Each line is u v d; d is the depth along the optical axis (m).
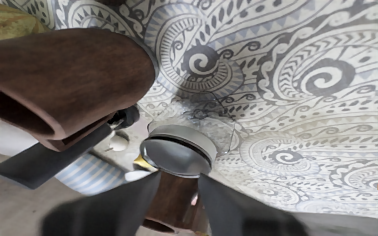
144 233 1.029
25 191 0.766
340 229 1.445
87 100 0.146
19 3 0.257
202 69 0.238
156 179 0.119
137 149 0.485
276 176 0.365
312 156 0.291
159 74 0.266
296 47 0.186
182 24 0.203
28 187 0.203
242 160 0.362
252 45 0.198
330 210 0.396
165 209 0.308
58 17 0.253
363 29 0.161
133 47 0.197
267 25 0.179
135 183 0.094
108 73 0.160
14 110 0.171
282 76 0.211
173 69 0.252
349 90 0.198
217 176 0.447
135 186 0.089
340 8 0.155
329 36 0.171
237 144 0.333
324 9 0.157
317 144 0.268
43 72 0.121
